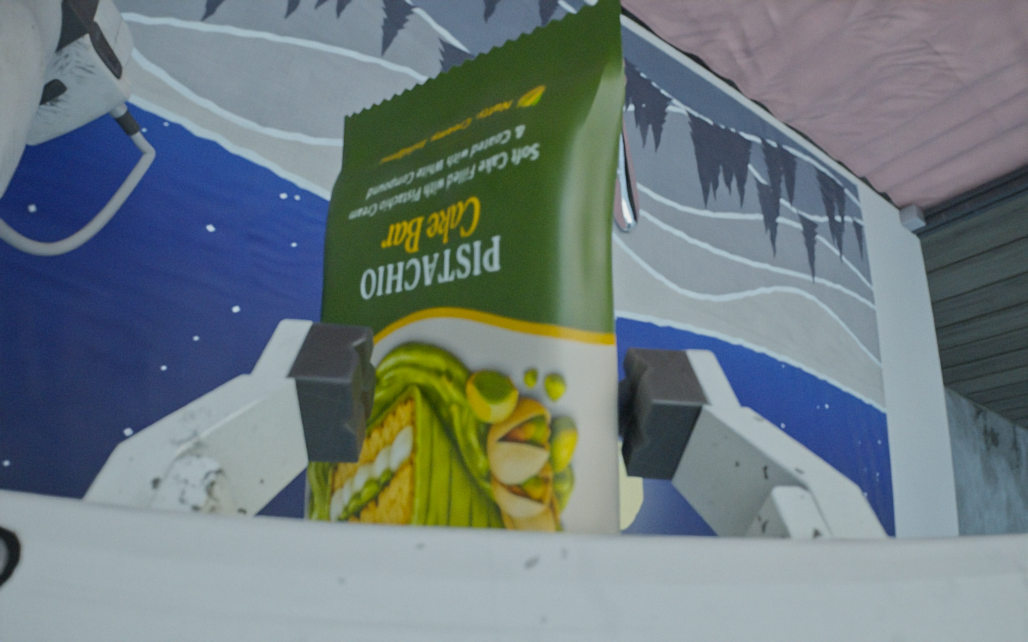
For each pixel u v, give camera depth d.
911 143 0.978
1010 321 2.167
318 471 0.112
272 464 0.083
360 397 0.096
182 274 0.434
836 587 0.052
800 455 0.079
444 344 0.099
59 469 0.360
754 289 0.800
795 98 0.927
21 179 0.386
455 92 0.121
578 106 0.096
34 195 0.389
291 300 0.473
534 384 0.088
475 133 0.107
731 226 0.811
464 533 0.054
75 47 0.227
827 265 0.923
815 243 0.922
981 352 2.479
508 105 0.106
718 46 0.869
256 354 0.448
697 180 0.799
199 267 0.442
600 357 0.091
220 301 0.444
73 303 0.389
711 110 0.868
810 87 0.901
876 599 0.051
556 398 0.086
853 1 0.746
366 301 0.113
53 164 0.401
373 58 0.576
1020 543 0.059
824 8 0.773
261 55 0.513
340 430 0.088
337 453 0.091
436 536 0.053
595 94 0.096
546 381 0.087
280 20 0.533
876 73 0.855
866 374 0.901
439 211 0.105
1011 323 2.181
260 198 0.481
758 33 0.826
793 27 0.811
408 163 0.117
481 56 0.118
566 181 0.092
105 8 0.299
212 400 0.074
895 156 1.014
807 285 0.875
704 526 0.639
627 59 0.794
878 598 0.051
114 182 0.422
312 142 0.518
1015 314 2.107
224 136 0.477
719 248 0.783
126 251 0.416
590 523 0.085
